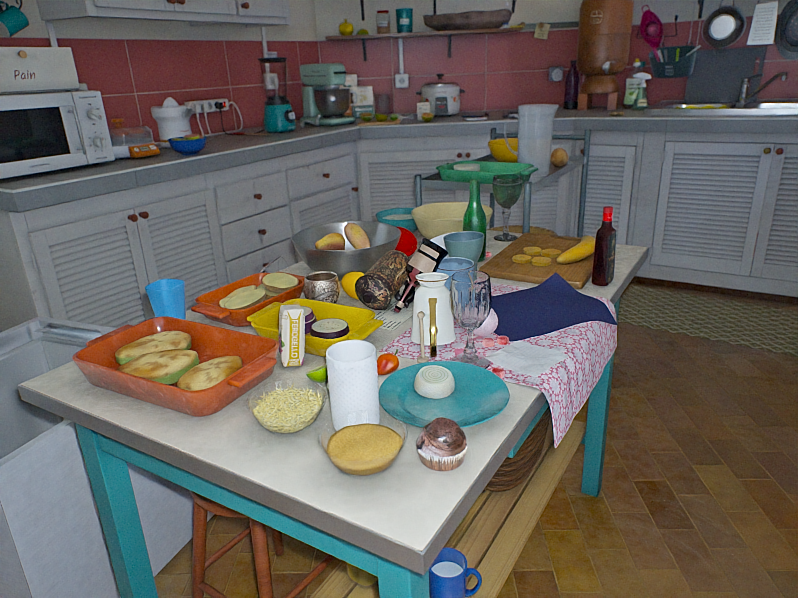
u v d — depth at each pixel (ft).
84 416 3.158
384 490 2.472
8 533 4.098
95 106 7.474
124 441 3.024
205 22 9.841
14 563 4.212
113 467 3.701
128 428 2.984
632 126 10.575
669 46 11.860
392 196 11.868
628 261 5.029
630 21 11.482
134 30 9.237
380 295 4.126
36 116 6.944
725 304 10.540
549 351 3.527
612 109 11.988
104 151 7.660
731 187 10.303
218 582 5.328
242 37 11.024
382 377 3.353
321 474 2.585
